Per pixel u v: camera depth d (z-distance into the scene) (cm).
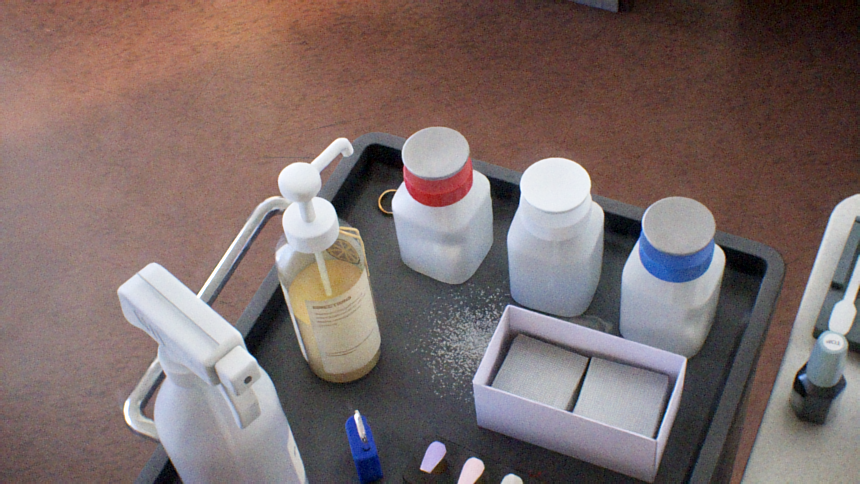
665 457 78.8
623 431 74.1
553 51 210.2
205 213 195.3
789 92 200.1
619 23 212.9
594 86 204.5
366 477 78.0
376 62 212.2
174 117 208.4
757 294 85.4
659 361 78.1
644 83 204.0
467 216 83.6
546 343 80.8
